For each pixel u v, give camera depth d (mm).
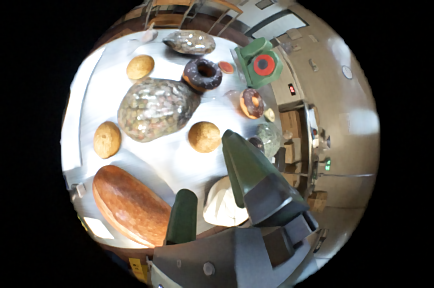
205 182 232
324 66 753
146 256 464
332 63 526
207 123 207
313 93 1263
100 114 97
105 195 62
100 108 94
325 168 1213
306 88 1360
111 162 117
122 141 136
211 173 241
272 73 233
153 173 170
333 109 967
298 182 1924
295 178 1819
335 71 570
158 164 178
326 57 572
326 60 620
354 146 603
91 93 63
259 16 954
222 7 768
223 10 898
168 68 182
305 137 1680
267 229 1472
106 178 77
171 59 183
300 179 1874
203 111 234
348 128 717
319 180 1414
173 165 195
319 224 822
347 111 663
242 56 297
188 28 989
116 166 115
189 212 92
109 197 66
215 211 169
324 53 550
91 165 78
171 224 66
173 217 74
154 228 98
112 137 105
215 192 187
